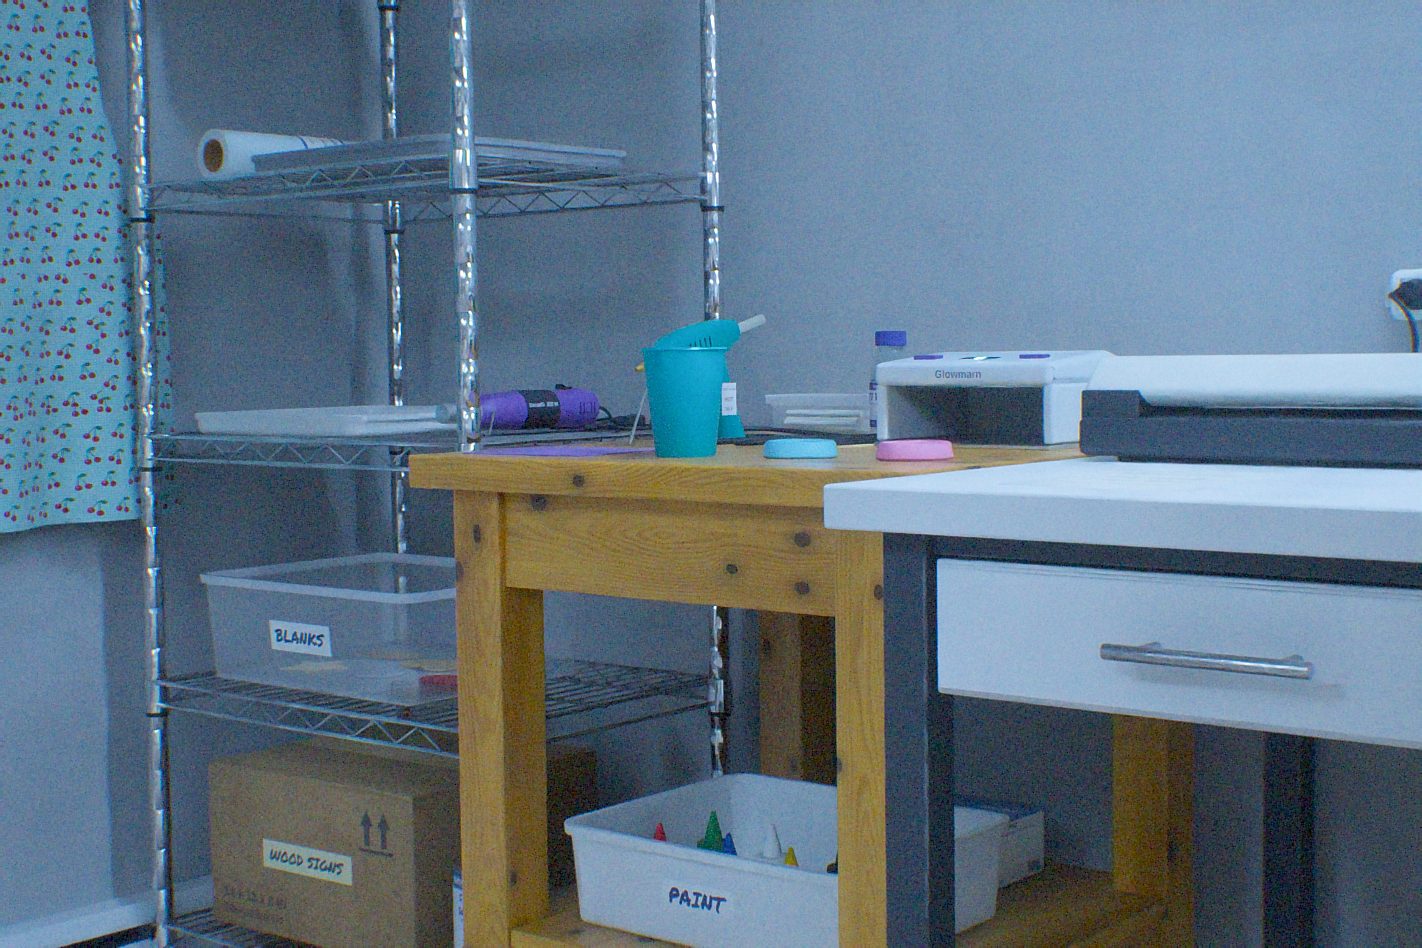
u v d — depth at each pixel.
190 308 2.604
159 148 2.561
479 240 2.732
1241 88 2.017
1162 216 2.080
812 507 1.679
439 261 2.785
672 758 2.558
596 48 2.575
